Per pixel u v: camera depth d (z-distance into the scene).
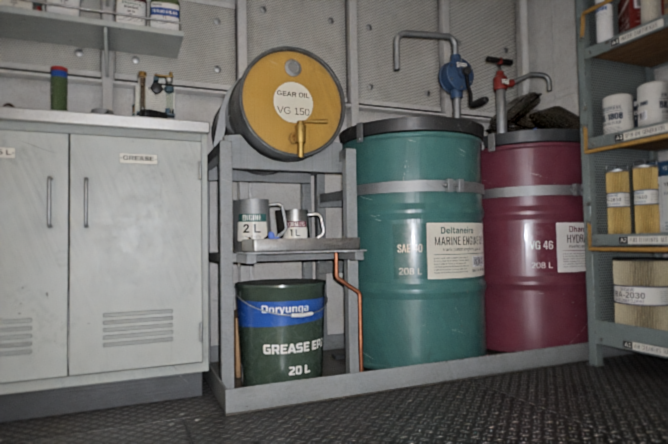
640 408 1.466
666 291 1.814
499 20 2.891
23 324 1.426
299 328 1.620
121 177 1.544
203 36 2.226
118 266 1.529
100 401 1.544
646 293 1.819
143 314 1.548
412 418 1.418
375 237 1.894
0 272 1.410
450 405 1.524
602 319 2.001
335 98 1.786
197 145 1.638
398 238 1.850
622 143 1.825
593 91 2.041
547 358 1.951
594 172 1.999
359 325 1.749
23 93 1.971
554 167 2.095
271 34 2.350
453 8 2.767
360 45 2.531
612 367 1.935
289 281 1.780
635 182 1.857
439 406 1.517
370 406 1.528
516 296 2.114
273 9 2.359
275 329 1.601
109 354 1.508
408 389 1.697
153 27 1.867
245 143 1.744
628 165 2.101
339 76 2.477
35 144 1.458
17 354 1.415
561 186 2.088
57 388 1.501
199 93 2.200
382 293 1.863
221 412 1.502
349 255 1.695
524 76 2.269
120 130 1.566
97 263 1.507
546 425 1.347
